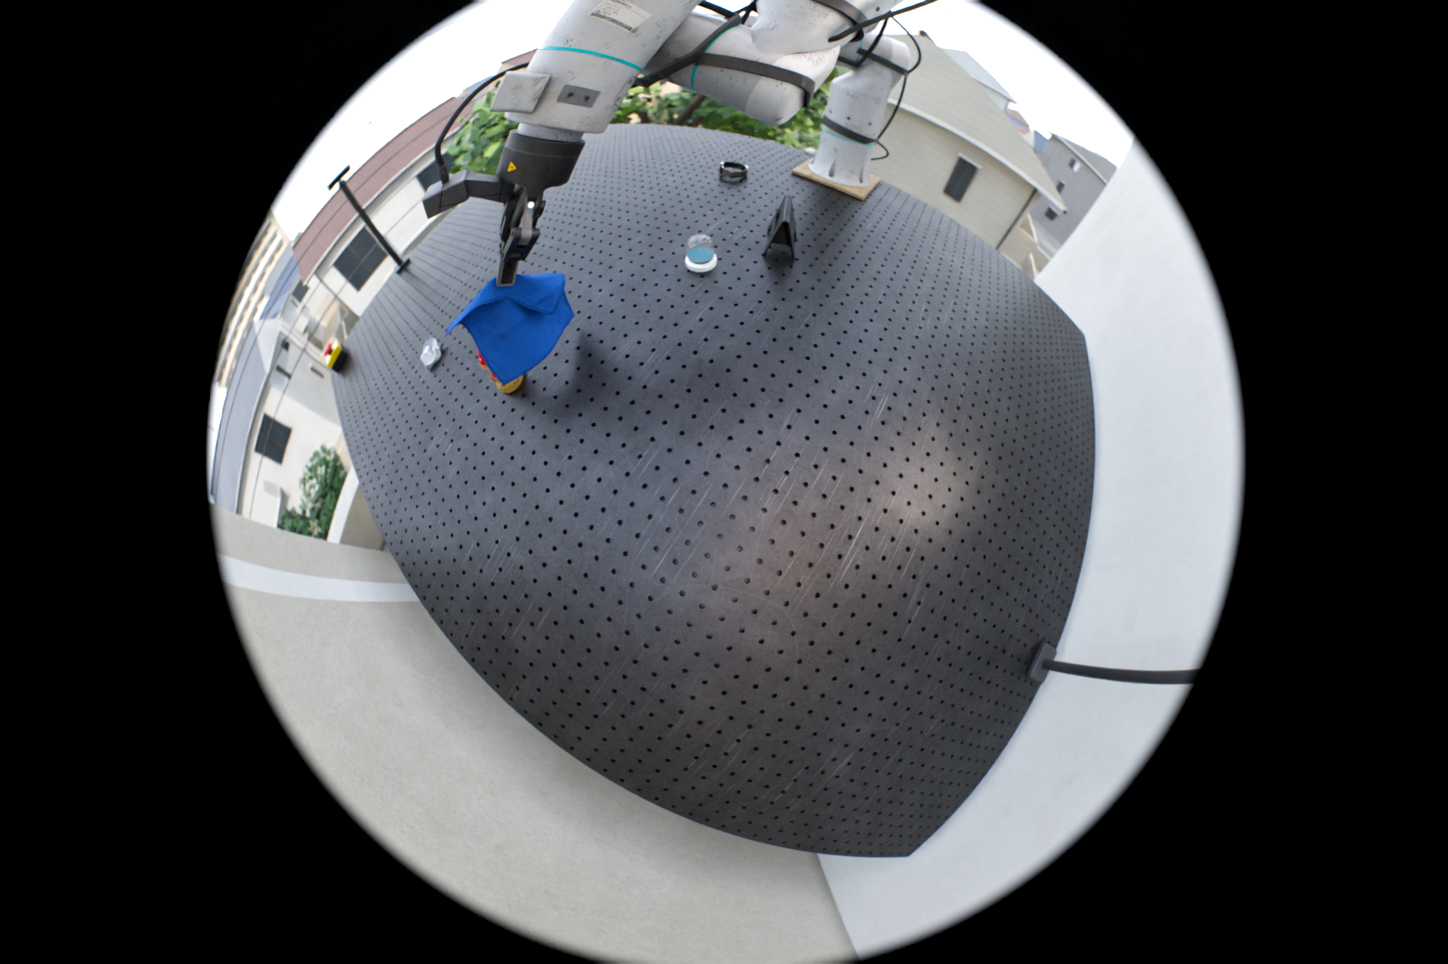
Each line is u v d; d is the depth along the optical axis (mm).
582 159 639
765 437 394
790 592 345
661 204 534
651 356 425
